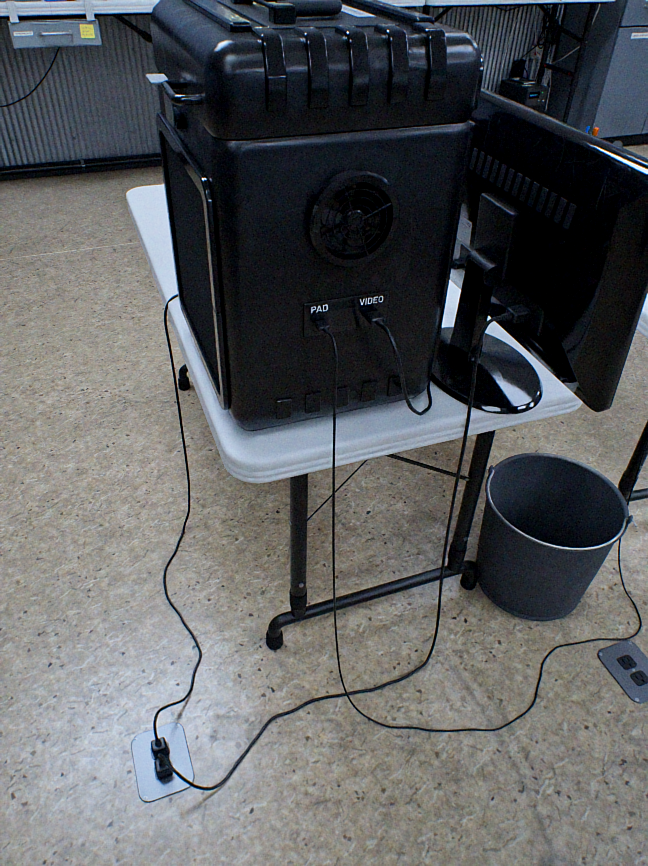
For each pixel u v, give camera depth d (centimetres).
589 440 195.7
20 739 123.1
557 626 145.0
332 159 73.1
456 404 104.1
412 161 76.6
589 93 408.6
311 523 167.3
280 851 109.6
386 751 122.9
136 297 258.8
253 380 88.0
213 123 67.9
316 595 150.0
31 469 180.6
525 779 119.5
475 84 74.1
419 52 69.7
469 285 101.1
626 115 415.8
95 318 245.3
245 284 78.9
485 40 409.5
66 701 129.1
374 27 70.5
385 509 171.7
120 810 114.0
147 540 161.7
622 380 220.9
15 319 243.5
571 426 200.8
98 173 371.9
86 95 349.7
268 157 70.5
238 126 67.5
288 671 135.1
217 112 66.9
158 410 202.5
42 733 124.1
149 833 111.3
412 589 151.9
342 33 67.8
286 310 83.1
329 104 69.3
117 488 175.6
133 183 360.4
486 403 102.6
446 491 177.4
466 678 134.8
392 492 176.7
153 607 146.5
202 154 74.7
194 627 142.8
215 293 80.9
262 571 155.0
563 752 123.5
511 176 90.8
